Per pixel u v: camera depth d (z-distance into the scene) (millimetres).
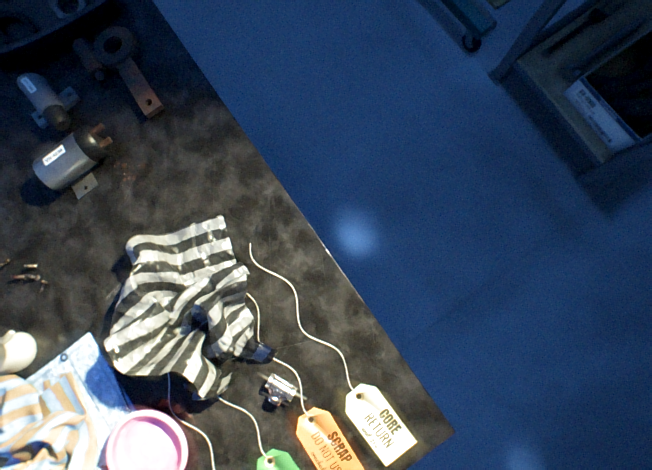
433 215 1616
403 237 1602
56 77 662
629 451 1442
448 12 1782
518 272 1567
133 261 560
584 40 1526
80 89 656
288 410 557
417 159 1660
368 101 1711
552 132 1668
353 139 1682
